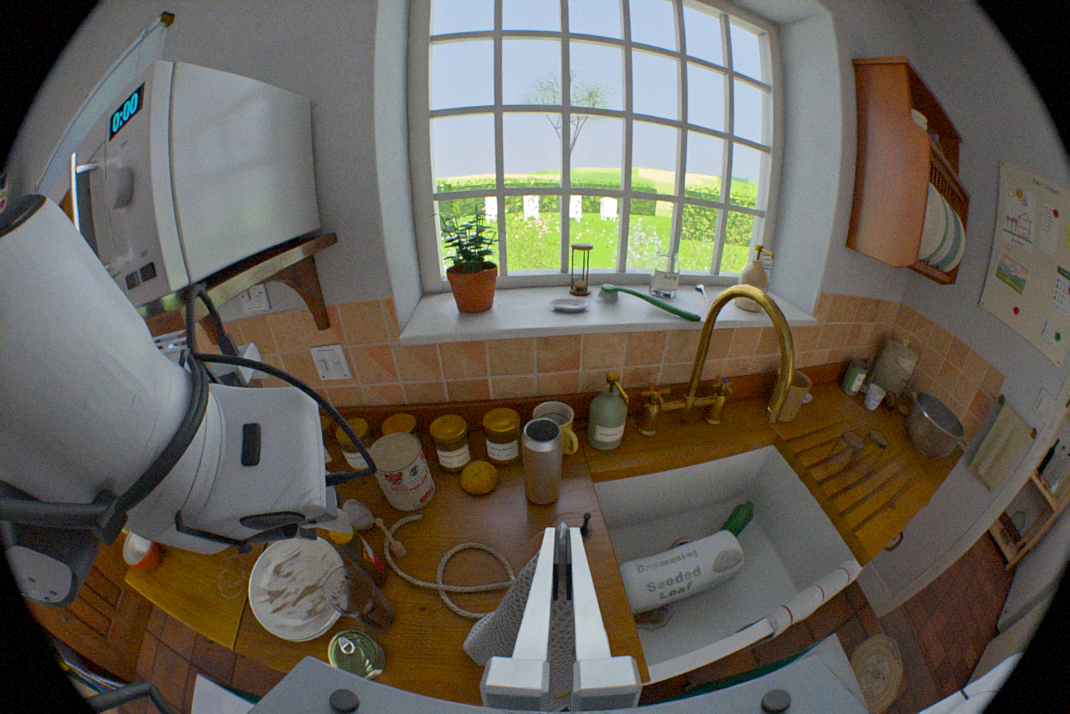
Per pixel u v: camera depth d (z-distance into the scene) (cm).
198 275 20.6
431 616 36.7
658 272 75.8
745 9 43.1
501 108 62.1
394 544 44.0
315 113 37.8
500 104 61.6
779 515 64.6
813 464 57.9
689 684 65.2
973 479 34.3
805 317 71.7
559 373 71.4
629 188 75.6
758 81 58.1
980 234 29.1
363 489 57.2
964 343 44.6
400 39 43.5
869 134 40.3
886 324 79.9
